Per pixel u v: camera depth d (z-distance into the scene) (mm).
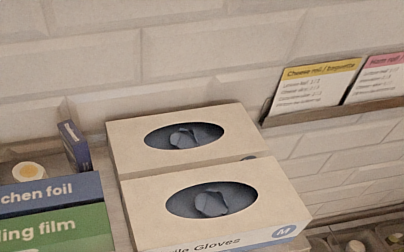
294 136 591
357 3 390
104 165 486
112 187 463
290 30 399
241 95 475
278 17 383
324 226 961
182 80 435
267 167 399
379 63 471
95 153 500
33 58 364
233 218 359
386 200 942
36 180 404
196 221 358
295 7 379
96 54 375
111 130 440
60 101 423
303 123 560
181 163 405
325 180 758
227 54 411
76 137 394
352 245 1013
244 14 373
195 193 404
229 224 355
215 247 373
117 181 448
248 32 390
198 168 400
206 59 411
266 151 418
